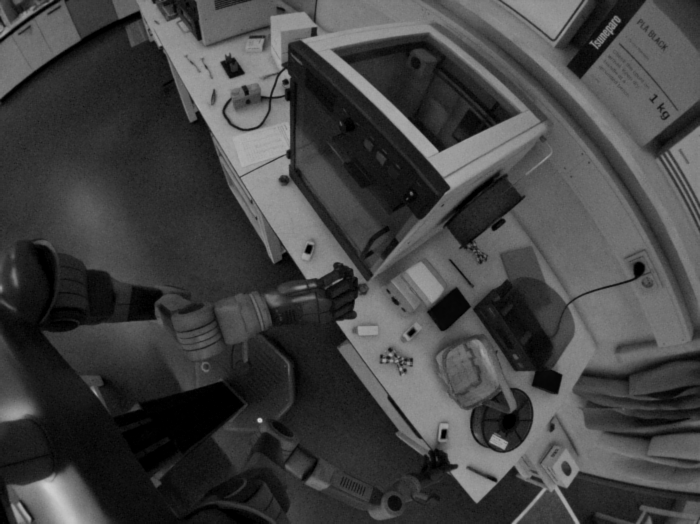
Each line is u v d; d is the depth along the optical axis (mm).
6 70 1491
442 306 812
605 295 782
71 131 1798
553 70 367
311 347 1601
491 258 928
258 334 1348
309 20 932
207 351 347
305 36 945
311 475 488
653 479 580
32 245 240
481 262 909
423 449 1128
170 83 2107
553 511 1372
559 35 378
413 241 643
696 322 461
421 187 402
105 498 137
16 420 119
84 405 192
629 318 713
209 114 951
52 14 1506
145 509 165
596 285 804
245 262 1700
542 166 796
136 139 1864
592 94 365
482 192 538
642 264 546
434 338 807
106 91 1997
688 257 286
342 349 1379
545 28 393
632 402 704
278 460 421
